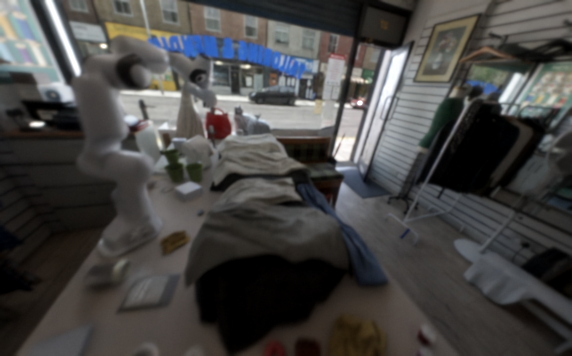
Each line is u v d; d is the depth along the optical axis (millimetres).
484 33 1933
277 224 654
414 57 2568
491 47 1780
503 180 1826
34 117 1451
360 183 3169
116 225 703
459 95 1871
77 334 463
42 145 1351
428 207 2609
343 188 2966
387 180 3158
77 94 516
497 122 1658
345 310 591
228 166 1063
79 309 529
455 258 1861
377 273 691
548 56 1504
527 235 1755
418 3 2551
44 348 435
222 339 486
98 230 1773
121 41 588
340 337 498
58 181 1492
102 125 558
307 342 495
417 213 2519
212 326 522
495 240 1975
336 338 487
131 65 559
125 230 703
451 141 1692
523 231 1777
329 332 534
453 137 1641
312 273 578
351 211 2423
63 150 1405
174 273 649
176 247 744
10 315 980
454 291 1539
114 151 637
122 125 604
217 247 530
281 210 732
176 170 1118
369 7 2436
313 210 740
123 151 653
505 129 1642
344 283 673
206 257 524
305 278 561
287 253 543
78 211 1652
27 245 1485
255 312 508
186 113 1901
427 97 2445
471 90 1986
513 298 1366
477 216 2100
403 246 1945
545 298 1243
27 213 1506
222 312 510
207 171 1364
